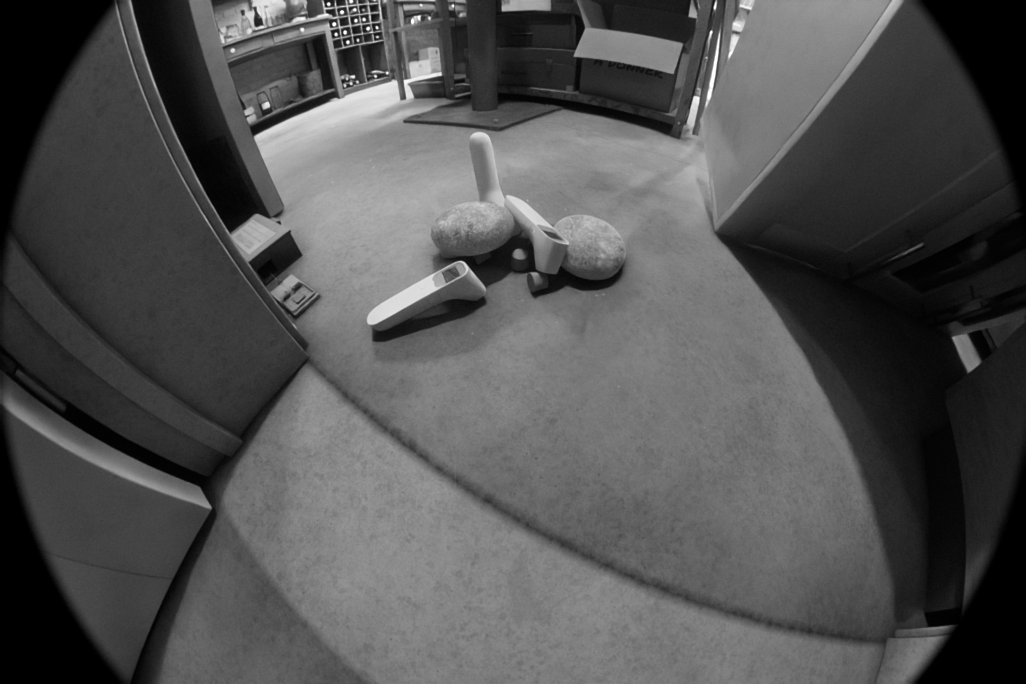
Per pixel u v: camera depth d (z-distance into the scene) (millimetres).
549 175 605
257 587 159
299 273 413
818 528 186
